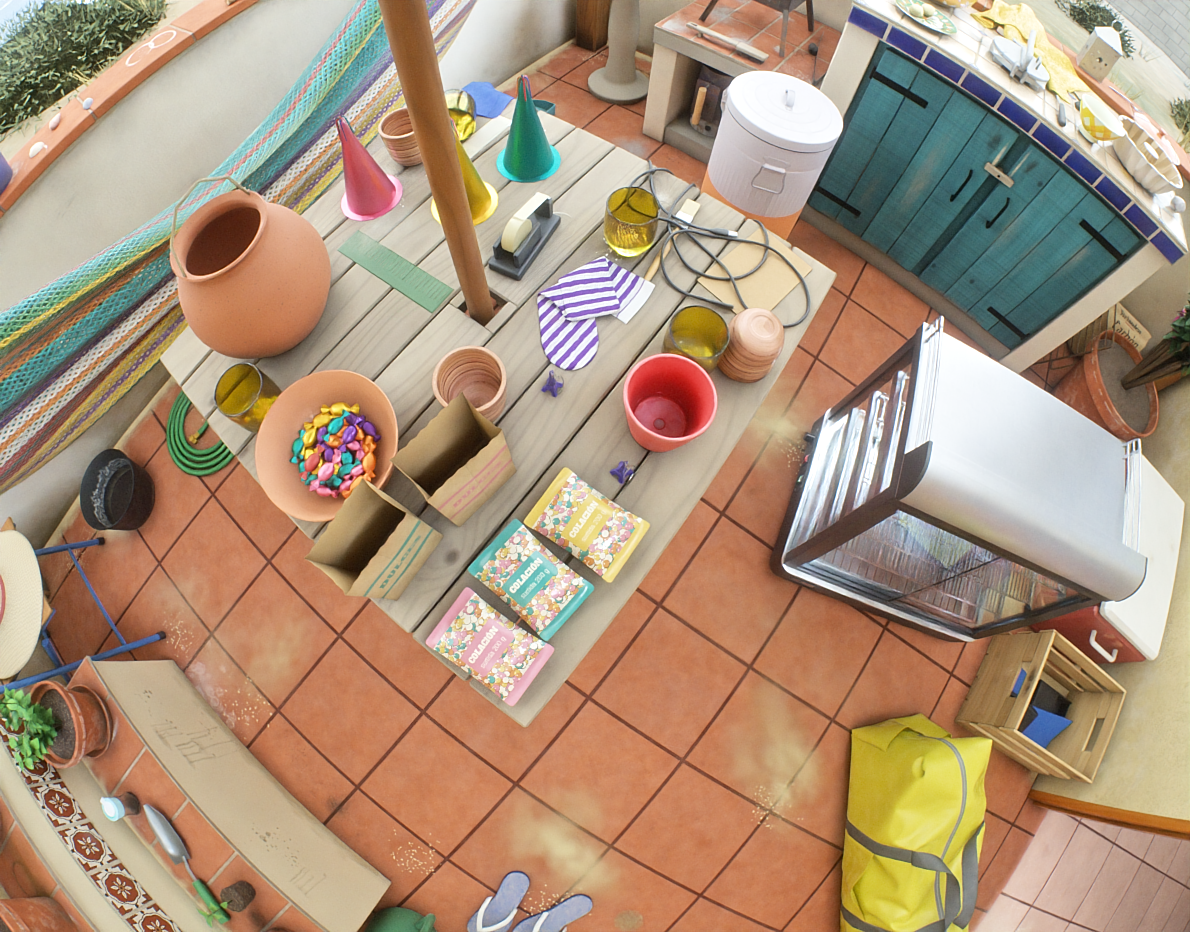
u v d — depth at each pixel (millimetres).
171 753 826
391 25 329
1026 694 911
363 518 542
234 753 1018
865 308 1627
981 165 1119
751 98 1133
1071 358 1574
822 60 1424
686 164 1859
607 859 1008
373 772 1086
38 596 796
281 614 1237
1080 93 958
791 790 1067
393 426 644
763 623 1249
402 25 329
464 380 686
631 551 605
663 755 1121
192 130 1102
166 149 1068
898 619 1155
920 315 1622
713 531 1346
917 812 793
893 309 1627
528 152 814
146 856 641
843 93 1268
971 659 1175
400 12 318
